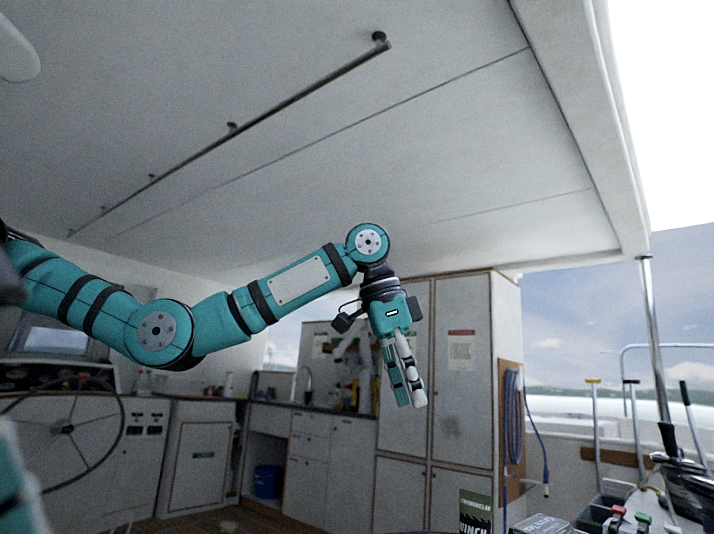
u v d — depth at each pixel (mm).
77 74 1356
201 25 1127
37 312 559
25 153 1911
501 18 1043
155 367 514
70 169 2030
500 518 2205
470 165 1762
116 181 2137
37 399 2566
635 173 1768
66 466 2643
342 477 2862
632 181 1701
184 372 3997
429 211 2246
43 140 1782
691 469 1335
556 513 2427
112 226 2843
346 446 2915
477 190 1976
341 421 3006
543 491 2508
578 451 2449
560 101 1270
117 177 2091
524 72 1222
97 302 541
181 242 3097
